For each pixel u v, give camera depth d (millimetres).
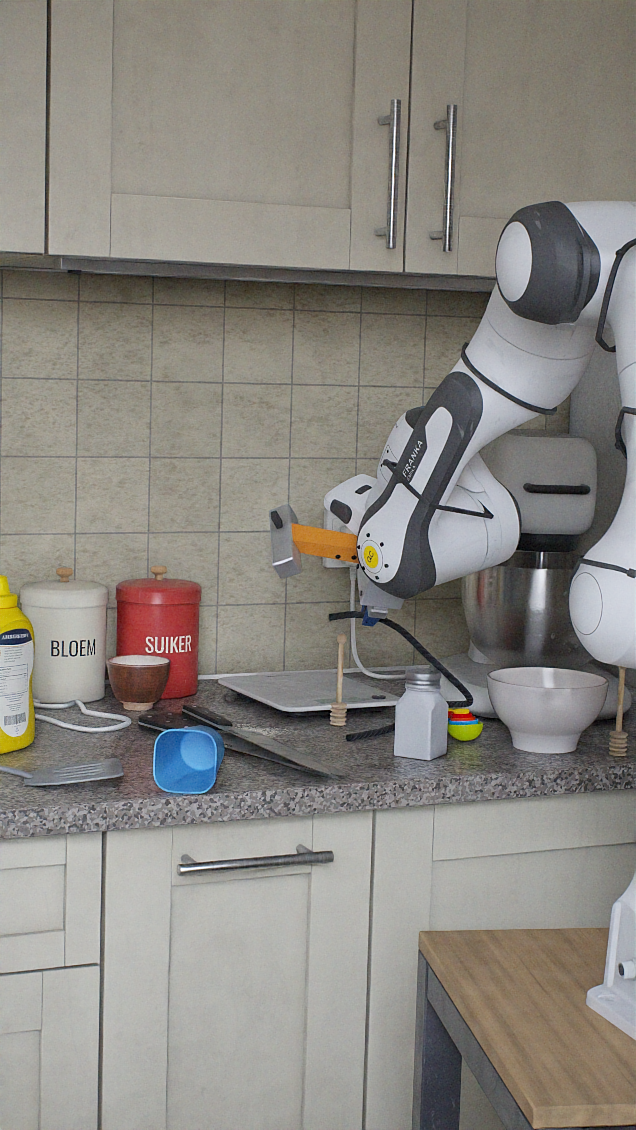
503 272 1557
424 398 2552
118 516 2393
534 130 2218
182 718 2130
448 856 1991
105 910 1838
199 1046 1906
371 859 1961
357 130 2117
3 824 1742
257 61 2067
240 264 2082
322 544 1990
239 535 2465
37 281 2314
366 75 2113
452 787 1936
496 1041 1394
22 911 1811
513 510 1875
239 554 2468
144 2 2007
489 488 1872
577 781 1999
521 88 2204
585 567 1411
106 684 2405
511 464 2235
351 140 2121
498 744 2102
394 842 1961
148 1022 1871
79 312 2340
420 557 1801
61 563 2370
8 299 2302
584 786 2003
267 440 2465
